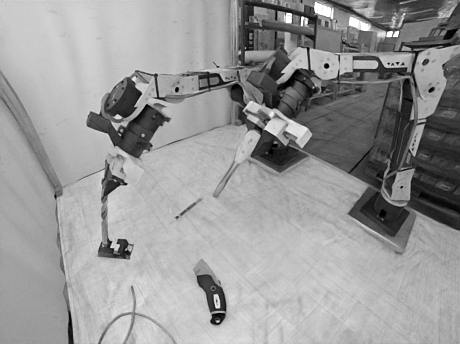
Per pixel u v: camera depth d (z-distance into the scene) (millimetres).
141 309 386
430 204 1630
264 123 445
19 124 539
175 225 595
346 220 588
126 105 328
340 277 437
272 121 406
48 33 505
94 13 549
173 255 511
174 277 460
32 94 540
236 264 491
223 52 953
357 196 674
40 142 602
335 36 3548
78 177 772
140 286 433
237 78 492
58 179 702
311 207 643
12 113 516
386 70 329
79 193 705
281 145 406
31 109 556
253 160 855
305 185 734
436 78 317
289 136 384
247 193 707
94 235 549
